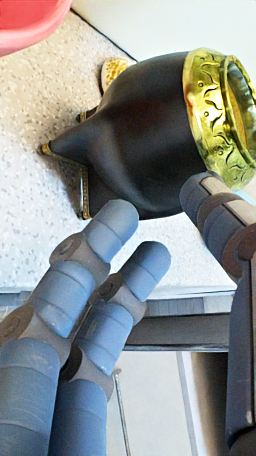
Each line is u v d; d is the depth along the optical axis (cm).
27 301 12.5
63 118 26.0
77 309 12.8
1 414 9.1
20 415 9.1
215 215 11.8
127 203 14.8
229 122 17.8
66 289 12.7
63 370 12.6
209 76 17.9
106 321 13.8
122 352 102.7
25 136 22.9
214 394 103.6
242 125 23.1
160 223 34.2
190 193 14.1
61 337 12.3
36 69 24.6
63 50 27.2
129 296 14.8
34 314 11.7
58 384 12.2
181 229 37.3
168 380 95.5
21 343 11.0
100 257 14.0
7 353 10.7
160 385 96.7
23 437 8.8
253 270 9.0
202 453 93.2
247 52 34.9
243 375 7.2
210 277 41.0
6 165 21.4
